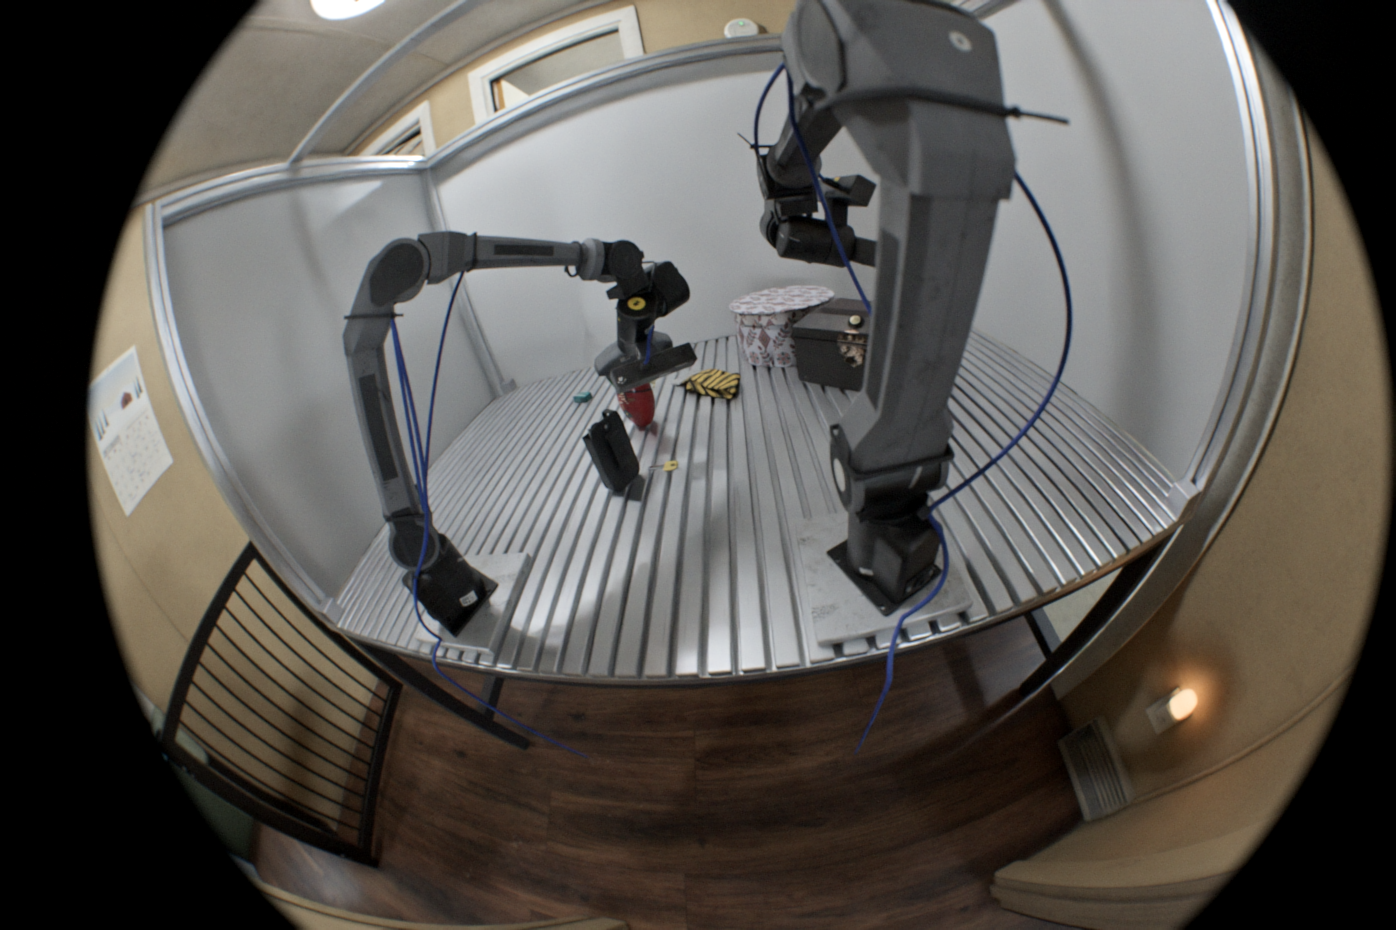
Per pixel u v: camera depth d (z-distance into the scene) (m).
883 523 0.283
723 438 0.618
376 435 0.258
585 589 0.399
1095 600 0.777
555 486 0.589
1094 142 0.281
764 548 0.413
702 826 0.579
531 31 0.720
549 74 1.195
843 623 0.304
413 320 0.725
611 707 0.876
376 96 0.565
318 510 0.408
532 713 0.853
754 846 0.525
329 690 0.614
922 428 0.223
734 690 0.891
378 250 0.567
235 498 0.202
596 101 0.669
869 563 0.316
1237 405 0.166
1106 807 0.282
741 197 0.854
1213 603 0.221
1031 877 0.203
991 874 0.310
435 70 0.670
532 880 0.401
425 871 0.301
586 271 0.405
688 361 0.526
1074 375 0.532
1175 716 0.215
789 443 0.594
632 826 0.579
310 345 0.402
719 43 0.576
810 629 0.320
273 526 0.291
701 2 0.759
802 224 0.374
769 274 0.976
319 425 0.432
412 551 0.293
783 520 0.460
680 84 0.665
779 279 0.984
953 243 0.128
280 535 0.304
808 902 0.382
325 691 0.593
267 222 0.216
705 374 0.787
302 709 0.444
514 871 0.412
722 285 0.989
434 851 0.379
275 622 0.490
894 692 0.794
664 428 0.707
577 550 0.456
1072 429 0.458
